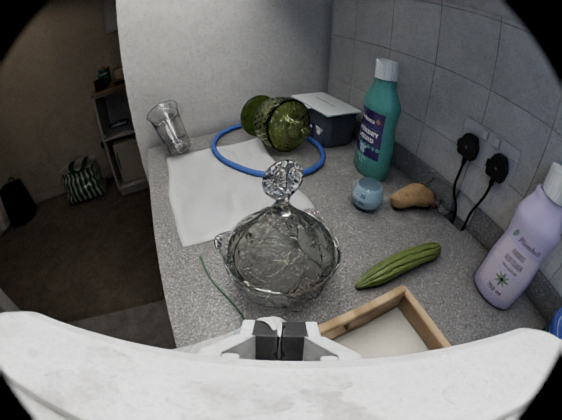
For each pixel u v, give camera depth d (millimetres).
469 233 517
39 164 1879
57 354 51
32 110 1569
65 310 1276
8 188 1616
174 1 551
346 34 708
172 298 411
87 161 2101
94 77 1719
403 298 350
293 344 101
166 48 635
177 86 722
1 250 1564
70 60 1516
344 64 776
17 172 1780
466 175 504
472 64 390
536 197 273
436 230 525
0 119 1408
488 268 378
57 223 1844
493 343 62
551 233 252
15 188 1657
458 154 510
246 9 643
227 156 730
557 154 277
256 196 600
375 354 315
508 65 312
